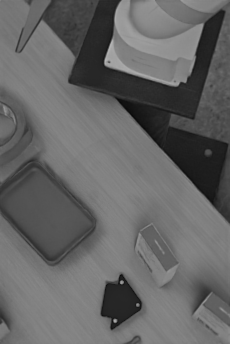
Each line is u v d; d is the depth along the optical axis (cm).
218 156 199.9
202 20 90.0
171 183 116.4
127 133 119.3
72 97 121.2
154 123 137.0
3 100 115.4
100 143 118.4
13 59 123.3
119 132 119.3
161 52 112.7
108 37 121.9
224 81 210.1
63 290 109.2
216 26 123.7
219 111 206.4
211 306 98.3
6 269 109.9
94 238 112.4
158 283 108.8
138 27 94.6
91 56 120.4
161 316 108.4
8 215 112.8
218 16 124.5
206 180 197.1
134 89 118.5
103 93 119.1
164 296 109.6
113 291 108.2
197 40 113.8
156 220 114.0
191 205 115.2
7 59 123.3
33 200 113.9
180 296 109.7
